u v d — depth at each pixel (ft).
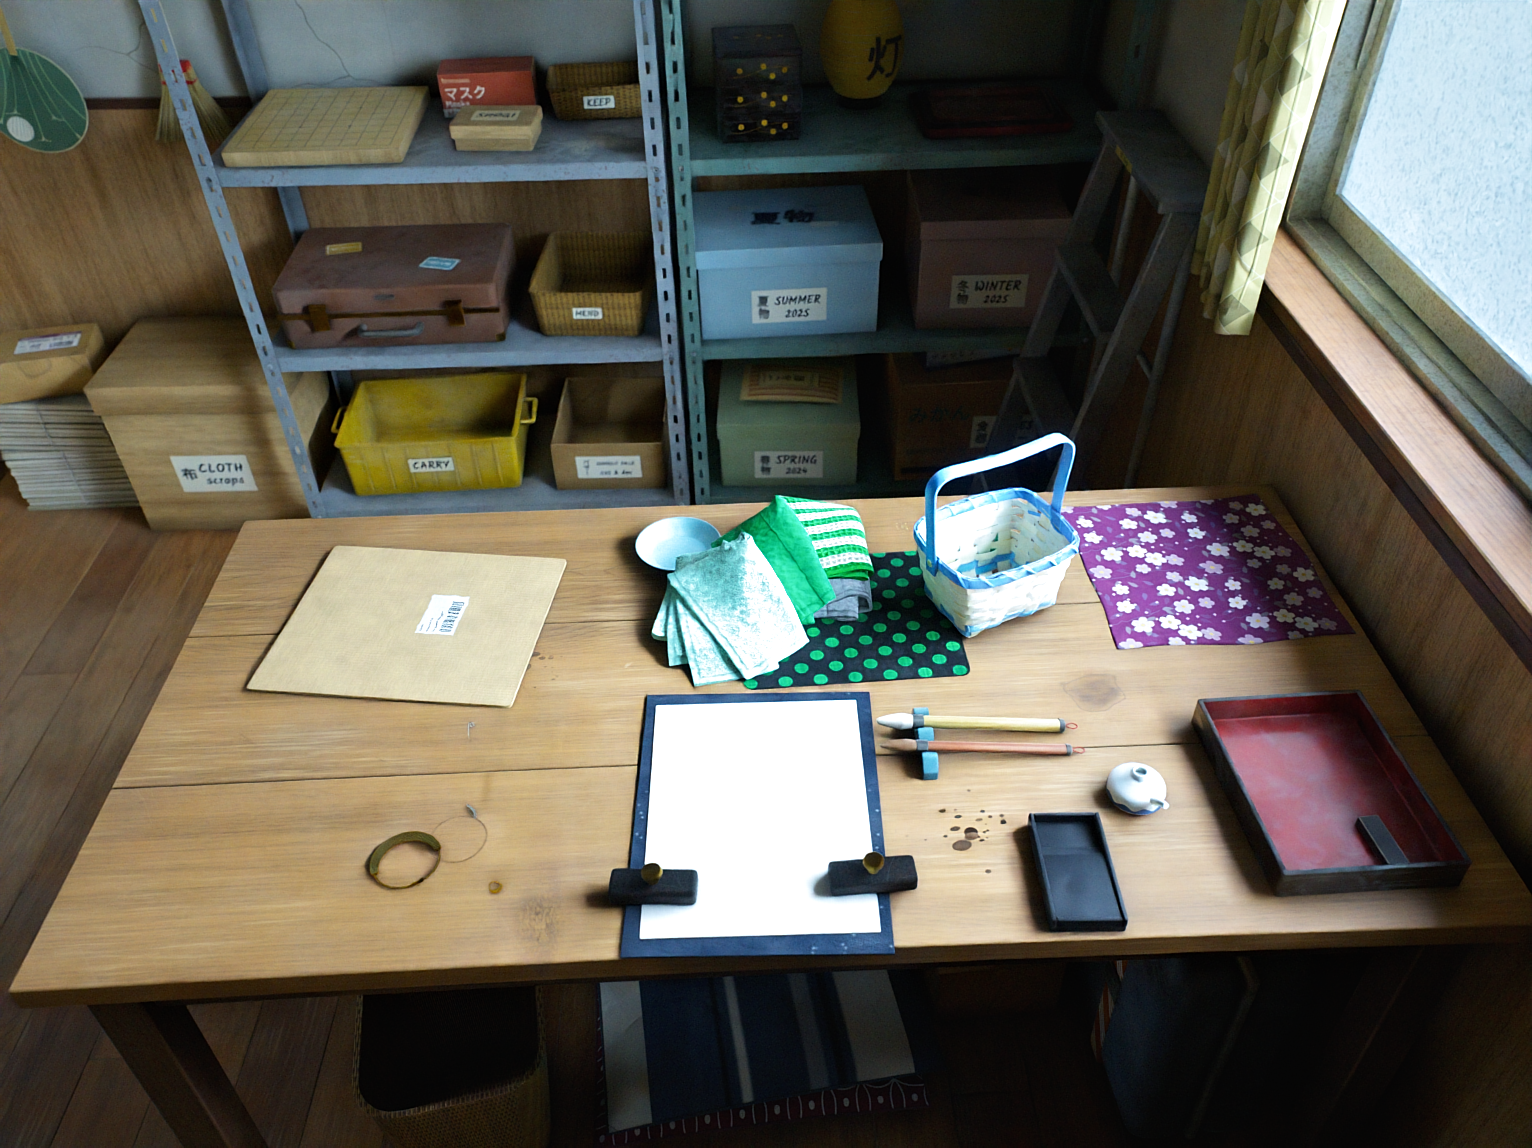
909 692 4.786
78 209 9.026
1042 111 7.983
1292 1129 5.265
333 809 4.379
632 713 4.721
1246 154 5.462
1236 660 4.900
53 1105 6.018
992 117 7.799
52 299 9.470
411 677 4.875
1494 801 4.307
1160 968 5.013
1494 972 4.358
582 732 4.648
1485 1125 4.463
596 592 5.289
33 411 9.253
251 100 8.432
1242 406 6.278
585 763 4.526
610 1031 5.841
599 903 4.048
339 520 5.725
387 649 5.008
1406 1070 4.974
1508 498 4.447
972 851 4.188
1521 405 4.696
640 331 8.545
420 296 8.256
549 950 3.914
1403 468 4.678
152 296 9.481
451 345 8.495
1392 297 5.563
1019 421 8.623
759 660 4.854
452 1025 5.972
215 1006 6.402
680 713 4.699
